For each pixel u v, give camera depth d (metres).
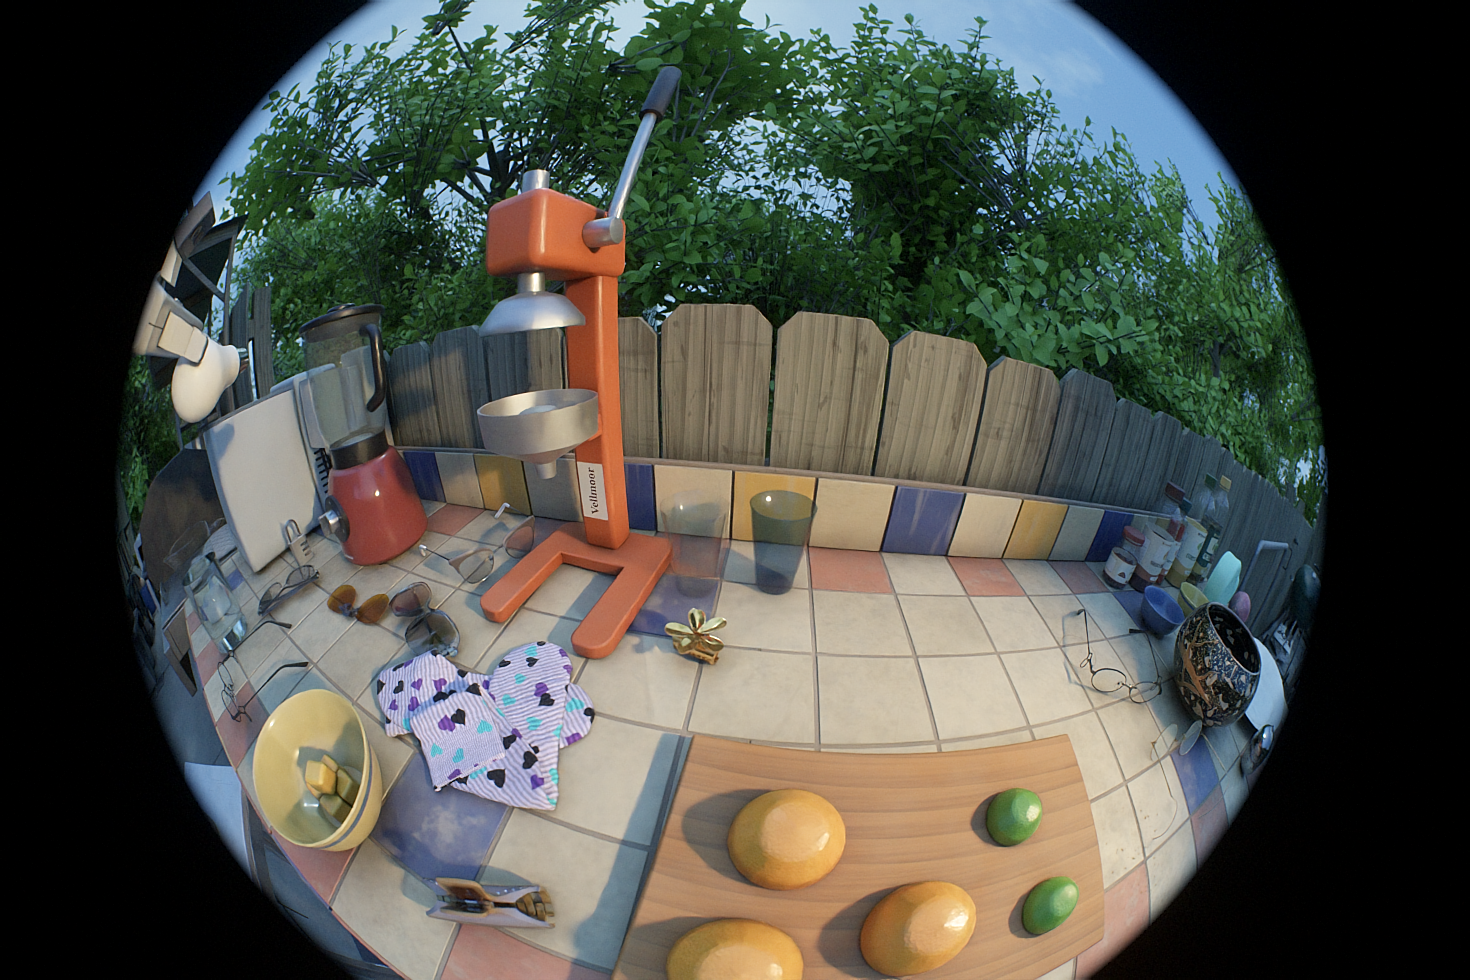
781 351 0.441
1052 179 1.583
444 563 0.432
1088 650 0.261
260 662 0.173
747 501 0.497
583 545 0.460
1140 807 0.084
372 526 0.378
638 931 0.105
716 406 0.483
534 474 0.529
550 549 0.447
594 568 0.440
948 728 0.247
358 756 0.154
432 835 0.133
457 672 0.268
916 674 0.307
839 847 0.146
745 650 0.346
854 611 0.395
